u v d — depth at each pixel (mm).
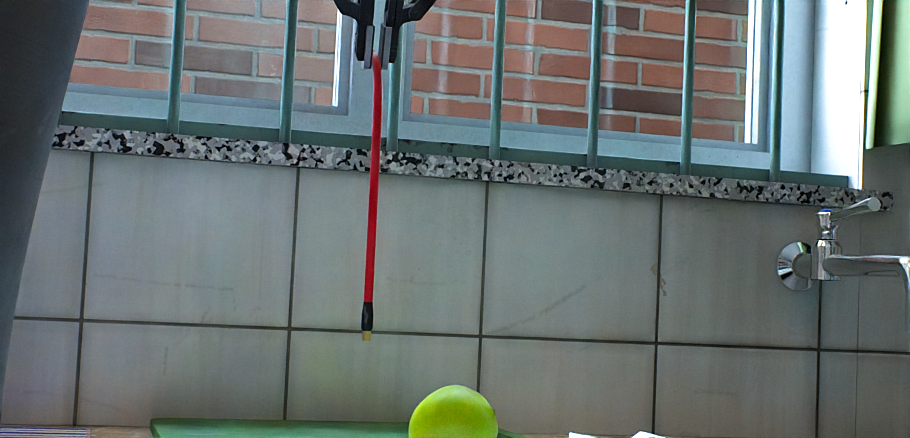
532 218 1327
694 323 1372
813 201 1401
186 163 1231
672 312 1365
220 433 1083
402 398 1278
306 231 1260
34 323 1185
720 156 1511
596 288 1342
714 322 1379
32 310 1185
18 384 1178
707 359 1374
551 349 1325
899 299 1444
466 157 1337
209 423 1162
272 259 1249
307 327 1255
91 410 1195
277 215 1253
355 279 1271
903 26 1403
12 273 308
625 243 1354
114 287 1207
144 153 1204
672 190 1354
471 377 1299
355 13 1052
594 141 1366
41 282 1188
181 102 1339
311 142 1292
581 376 1333
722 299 1383
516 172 1306
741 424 1381
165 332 1217
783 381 1398
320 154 1251
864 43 1450
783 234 1407
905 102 1391
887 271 1233
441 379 1291
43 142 307
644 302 1357
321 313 1260
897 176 1452
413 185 1293
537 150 1360
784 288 1404
